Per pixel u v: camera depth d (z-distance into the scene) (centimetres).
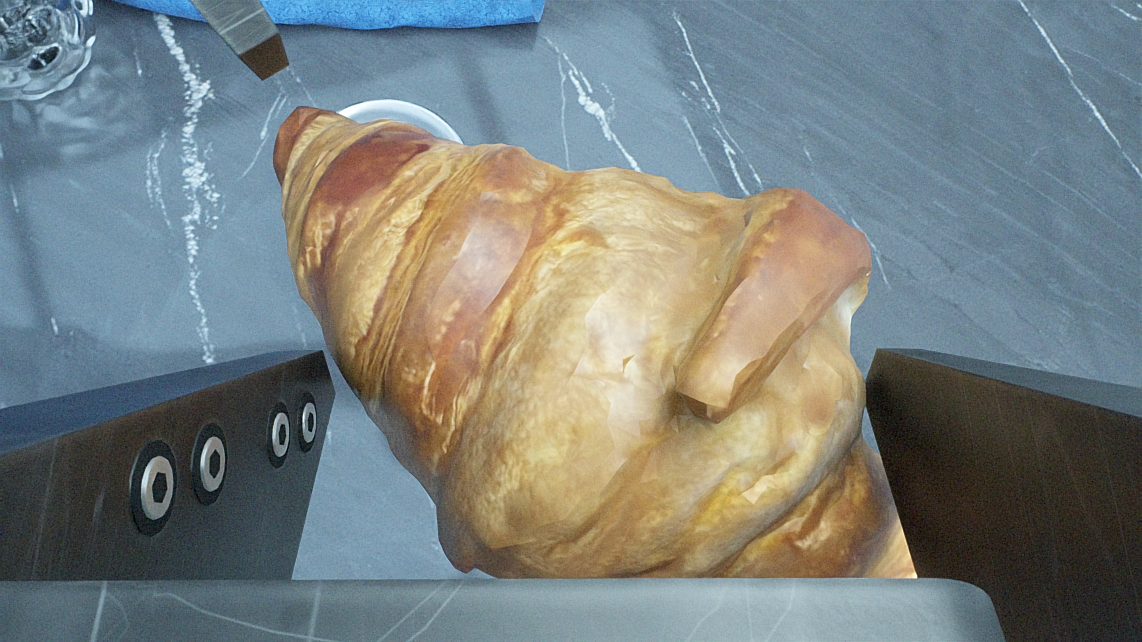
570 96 52.0
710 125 52.1
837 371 12.0
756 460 11.0
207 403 8.9
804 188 51.3
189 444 8.5
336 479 45.0
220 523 9.3
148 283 47.2
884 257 50.4
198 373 10.2
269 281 47.7
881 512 12.4
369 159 13.1
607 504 10.9
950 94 53.8
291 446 11.6
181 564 8.3
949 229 51.2
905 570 12.6
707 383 10.0
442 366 11.8
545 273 11.7
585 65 52.7
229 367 10.8
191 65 51.0
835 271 11.2
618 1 54.1
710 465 10.8
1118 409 7.4
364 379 12.7
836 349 12.3
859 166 52.0
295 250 13.6
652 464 10.9
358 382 12.8
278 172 15.1
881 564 12.4
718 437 10.8
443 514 12.0
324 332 13.3
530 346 11.2
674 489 10.8
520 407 11.0
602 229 12.0
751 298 10.6
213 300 47.2
